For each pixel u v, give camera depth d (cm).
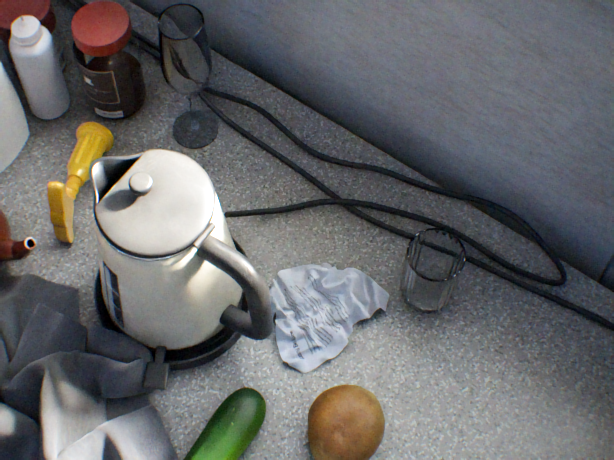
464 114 124.3
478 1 107.6
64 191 120.7
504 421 117.3
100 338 117.5
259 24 137.5
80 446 111.4
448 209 130.0
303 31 132.3
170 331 114.2
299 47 135.7
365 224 129.0
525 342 121.8
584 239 128.1
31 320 119.1
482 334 122.3
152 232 102.6
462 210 130.0
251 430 112.8
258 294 104.2
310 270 123.6
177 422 117.2
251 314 108.6
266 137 134.9
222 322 116.8
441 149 133.1
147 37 142.4
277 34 136.6
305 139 134.7
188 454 111.8
